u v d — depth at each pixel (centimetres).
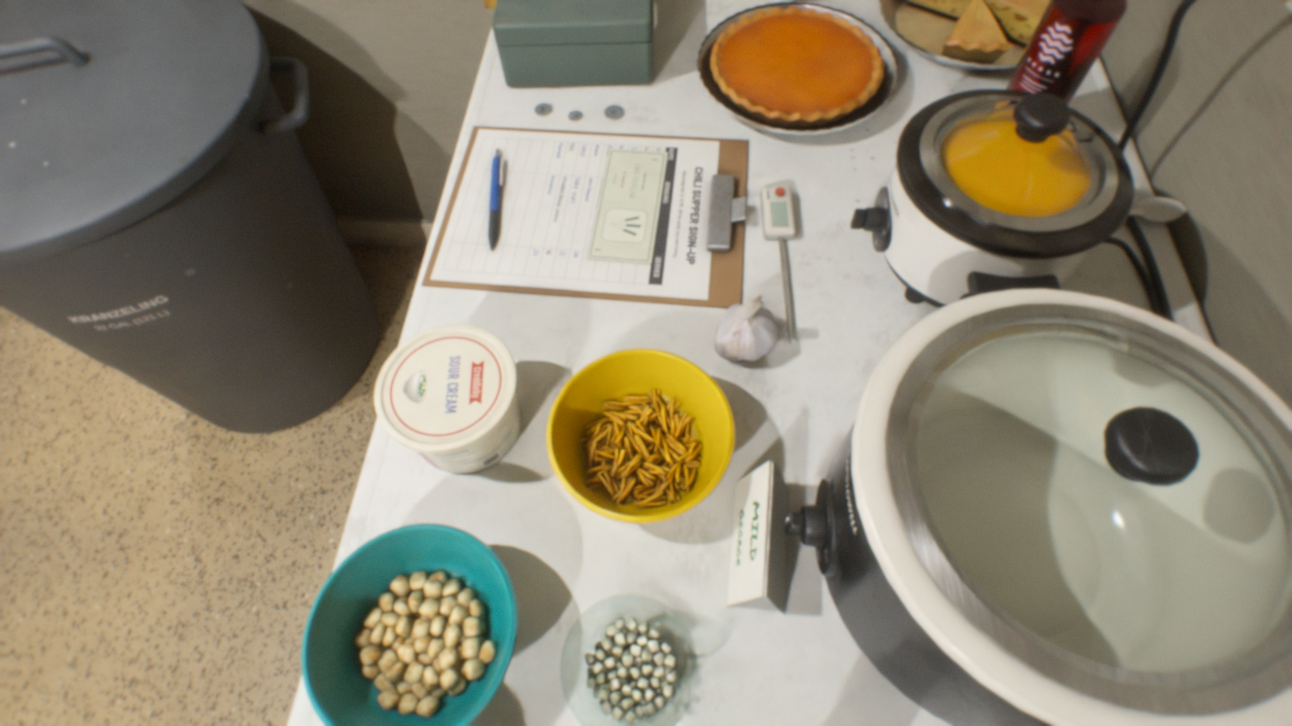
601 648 51.3
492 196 75.8
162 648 124.1
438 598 54.3
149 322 103.3
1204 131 69.7
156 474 141.2
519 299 70.2
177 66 95.2
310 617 49.7
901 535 38.3
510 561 56.9
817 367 64.9
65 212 84.0
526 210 75.7
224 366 119.2
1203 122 69.9
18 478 142.0
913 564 37.5
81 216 84.0
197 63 95.7
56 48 91.7
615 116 83.0
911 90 83.5
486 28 117.4
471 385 56.7
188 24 100.2
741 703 50.9
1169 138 74.8
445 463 57.9
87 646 124.8
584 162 79.1
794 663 52.1
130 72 94.2
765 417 62.5
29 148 87.4
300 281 119.2
